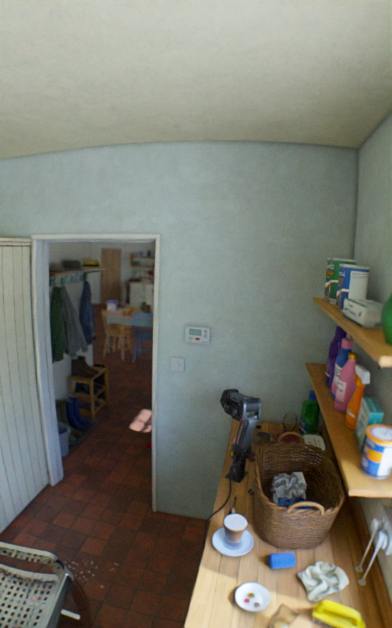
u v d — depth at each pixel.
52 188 2.125
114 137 1.836
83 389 3.882
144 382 5.097
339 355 1.409
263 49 0.887
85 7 0.689
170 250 2.048
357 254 1.754
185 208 1.982
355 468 0.910
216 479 2.289
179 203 1.983
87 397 3.776
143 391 4.765
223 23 0.769
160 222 2.028
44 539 2.027
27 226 2.214
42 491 2.526
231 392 1.670
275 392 2.085
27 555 1.326
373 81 0.971
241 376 2.109
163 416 2.271
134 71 1.065
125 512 2.405
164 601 1.654
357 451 1.001
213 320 2.077
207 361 2.134
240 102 1.311
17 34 0.772
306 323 1.968
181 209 1.988
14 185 2.178
